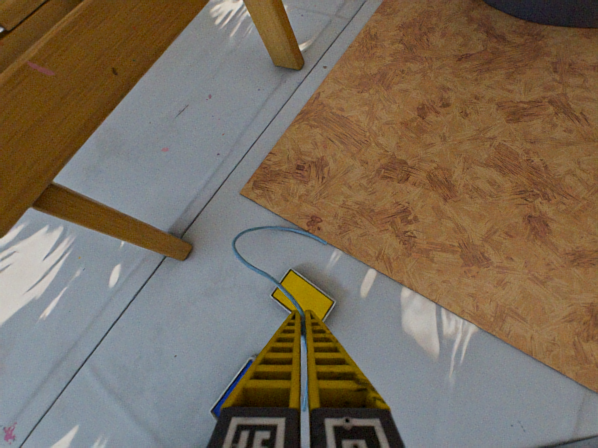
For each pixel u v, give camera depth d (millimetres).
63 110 110
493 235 172
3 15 274
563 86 211
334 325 167
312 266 184
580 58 220
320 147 222
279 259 190
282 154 225
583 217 168
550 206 174
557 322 147
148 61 133
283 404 71
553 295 153
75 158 266
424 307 163
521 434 132
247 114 254
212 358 170
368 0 301
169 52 317
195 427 155
